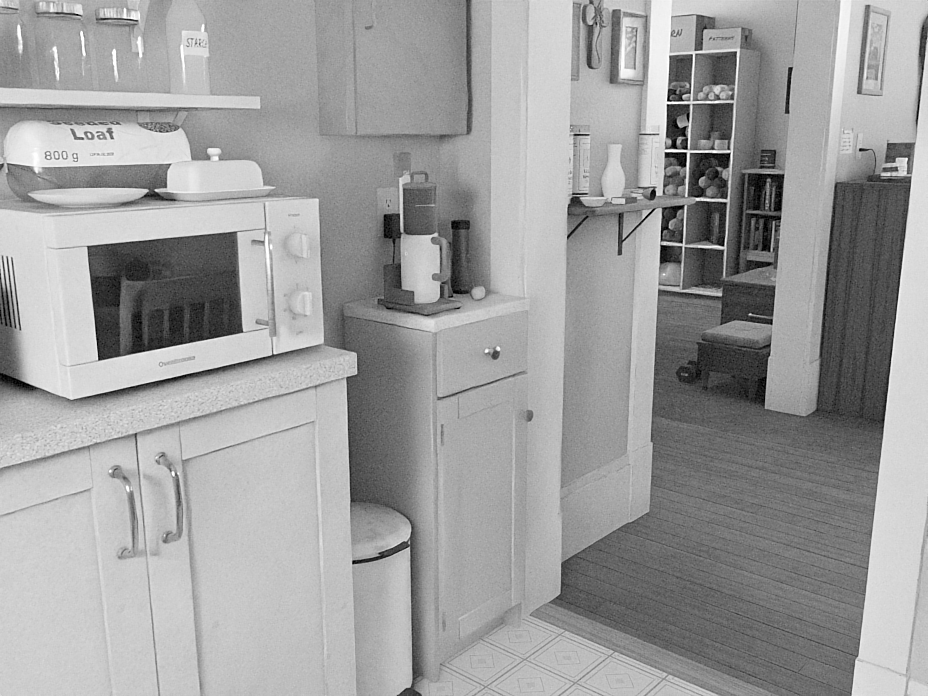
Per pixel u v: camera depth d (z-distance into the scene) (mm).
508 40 2092
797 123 3937
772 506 3156
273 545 1568
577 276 2610
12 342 1361
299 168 1989
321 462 1613
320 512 1631
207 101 1568
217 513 1468
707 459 3609
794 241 4037
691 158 6698
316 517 1635
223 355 1444
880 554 1738
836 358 4157
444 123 2133
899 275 3915
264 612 1576
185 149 1586
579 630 2364
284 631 1618
